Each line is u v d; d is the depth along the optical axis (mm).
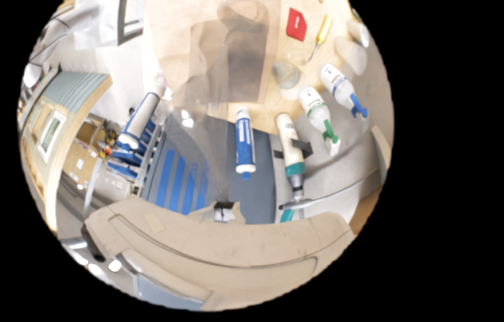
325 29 101
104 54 1006
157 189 299
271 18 157
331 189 154
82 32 194
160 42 239
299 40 176
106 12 172
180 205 289
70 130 716
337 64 164
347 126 155
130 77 1340
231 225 60
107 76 1222
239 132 335
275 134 490
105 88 1267
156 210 81
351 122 141
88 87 990
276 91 318
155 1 146
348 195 84
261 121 436
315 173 239
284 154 309
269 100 351
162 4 155
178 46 246
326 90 247
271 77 285
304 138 332
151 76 333
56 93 705
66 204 858
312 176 246
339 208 91
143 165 1258
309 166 274
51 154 398
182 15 183
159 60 278
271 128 461
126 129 233
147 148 1407
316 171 238
